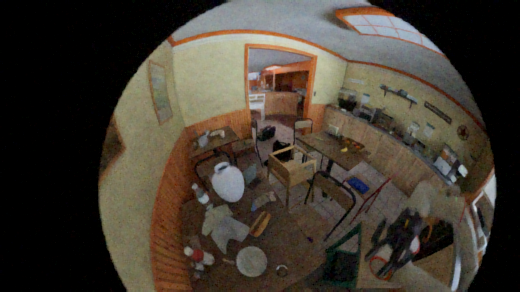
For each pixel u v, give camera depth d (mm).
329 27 544
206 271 384
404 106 1471
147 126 296
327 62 1660
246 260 465
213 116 1403
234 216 619
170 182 598
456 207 106
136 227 161
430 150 1386
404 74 1011
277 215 656
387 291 795
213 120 1448
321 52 1407
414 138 1623
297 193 1731
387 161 2012
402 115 1621
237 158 2214
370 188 1287
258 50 1537
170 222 451
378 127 1930
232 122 1693
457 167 765
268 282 414
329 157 1123
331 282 663
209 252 454
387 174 2171
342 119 2469
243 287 378
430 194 189
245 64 1069
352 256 936
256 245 528
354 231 684
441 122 908
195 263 345
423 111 1160
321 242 1266
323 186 875
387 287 351
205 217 565
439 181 1127
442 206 148
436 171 1126
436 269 385
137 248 125
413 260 828
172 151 700
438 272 338
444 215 141
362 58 1335
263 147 2551
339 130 2699
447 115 708
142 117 218
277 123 3784
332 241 1280
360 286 379
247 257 475
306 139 1344
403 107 1503
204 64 711
